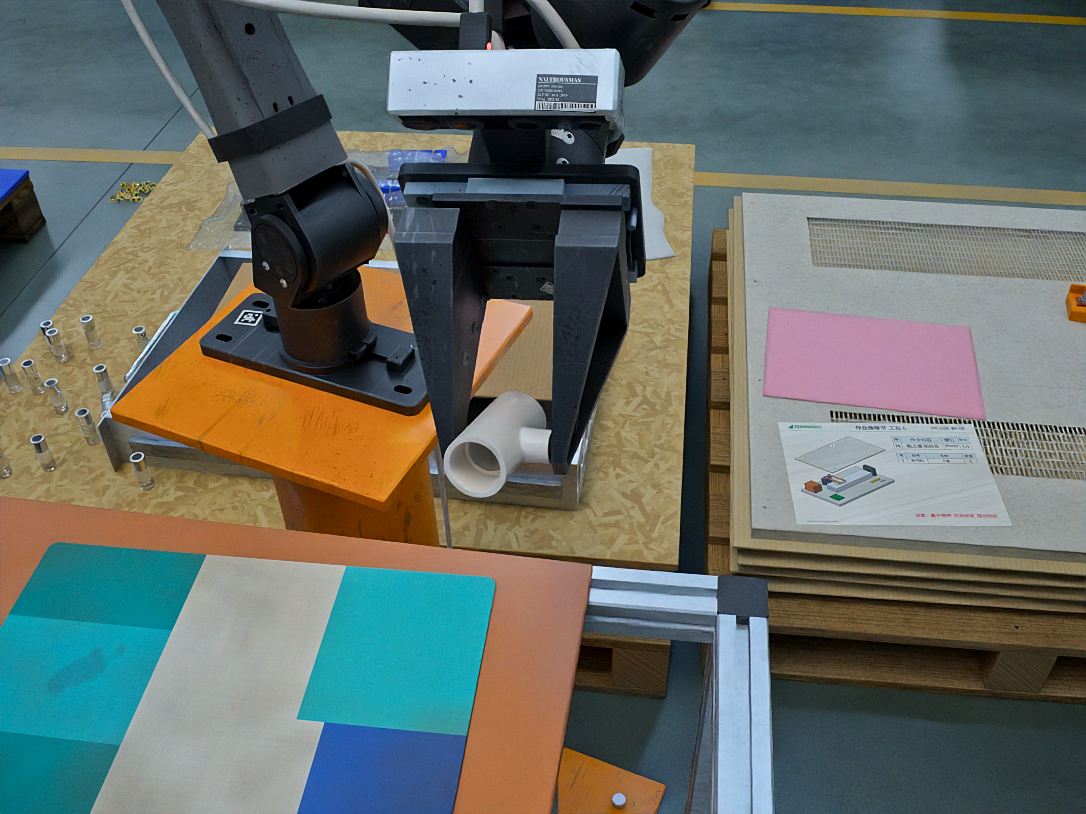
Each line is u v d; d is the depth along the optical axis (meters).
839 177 2.692
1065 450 1.549
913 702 1.523
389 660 0.585
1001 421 1.600
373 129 2.952
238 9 0.631
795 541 1.455
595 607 0.628
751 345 1.756
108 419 1.453
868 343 1.750
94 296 1.831
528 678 0.578
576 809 1.399
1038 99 3.026
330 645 0.594
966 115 2.951
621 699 1.541
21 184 2.499
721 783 0.536
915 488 1.497
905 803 1.405
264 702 0.566
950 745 1.469
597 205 0.422
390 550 0.650
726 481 1.721
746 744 0.561
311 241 0.667
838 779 1.435
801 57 3.272
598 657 1.577
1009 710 1.508
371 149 2.220
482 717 0.560
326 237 0.674
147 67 3.334
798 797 1.416
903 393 1.651
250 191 0.677
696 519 1.808
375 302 0.841
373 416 0.737
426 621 0.605
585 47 0.437
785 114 2.971
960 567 1.447
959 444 1.563
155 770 0.536
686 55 3.297
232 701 0.567
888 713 1.511
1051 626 1.461
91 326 1.686
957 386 1.661
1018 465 1.528
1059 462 1.531
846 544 1.447
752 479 1.519
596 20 0.425
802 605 1.501
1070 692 1.507
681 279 1.828
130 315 1.784
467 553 0.647
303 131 0.661
